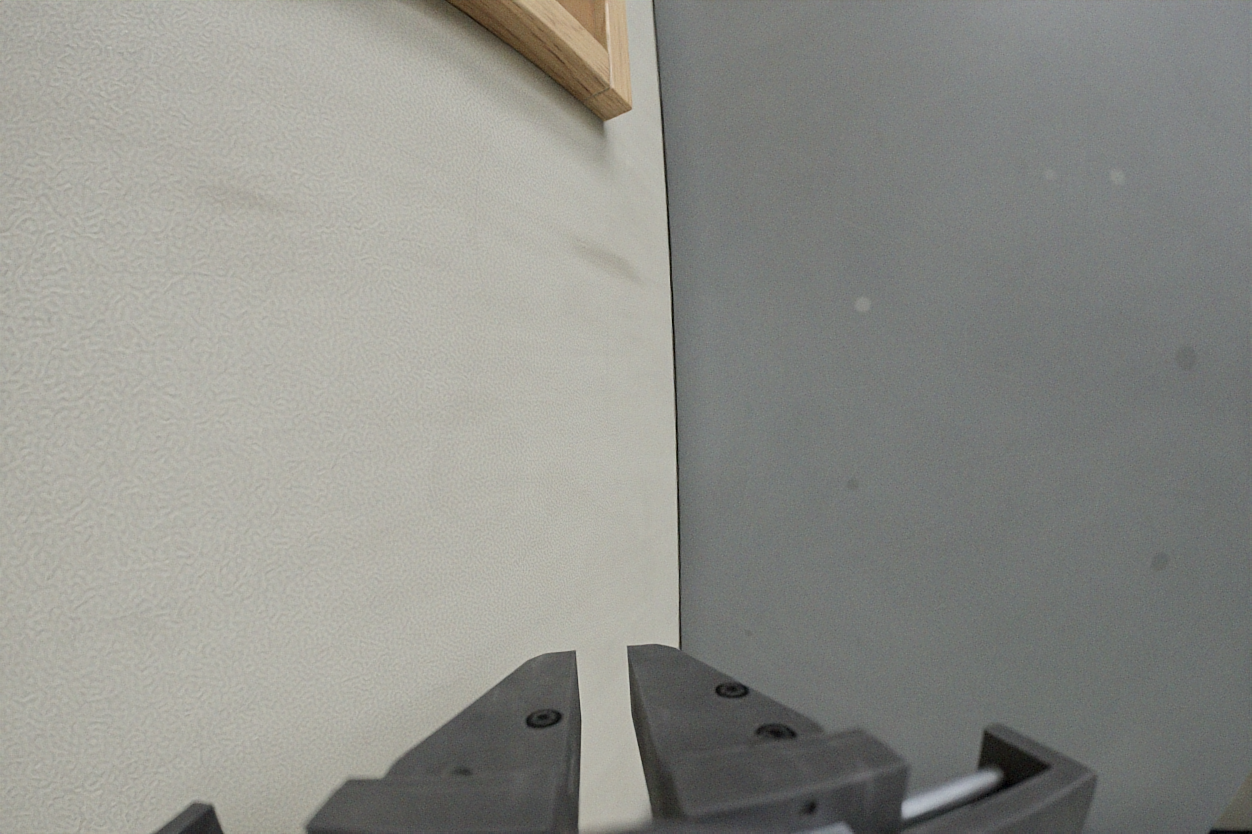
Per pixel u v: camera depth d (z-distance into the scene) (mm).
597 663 234
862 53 162
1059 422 170
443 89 108
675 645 338
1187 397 127
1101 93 104
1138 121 99
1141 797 165
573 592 208
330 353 99
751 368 254
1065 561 182
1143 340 135
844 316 217
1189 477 134
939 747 244
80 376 51
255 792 86
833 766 51
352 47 80
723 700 88
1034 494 185
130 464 62
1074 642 185
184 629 74
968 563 213
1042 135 131
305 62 71
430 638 137
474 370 142
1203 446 126
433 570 136
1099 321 146
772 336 242
